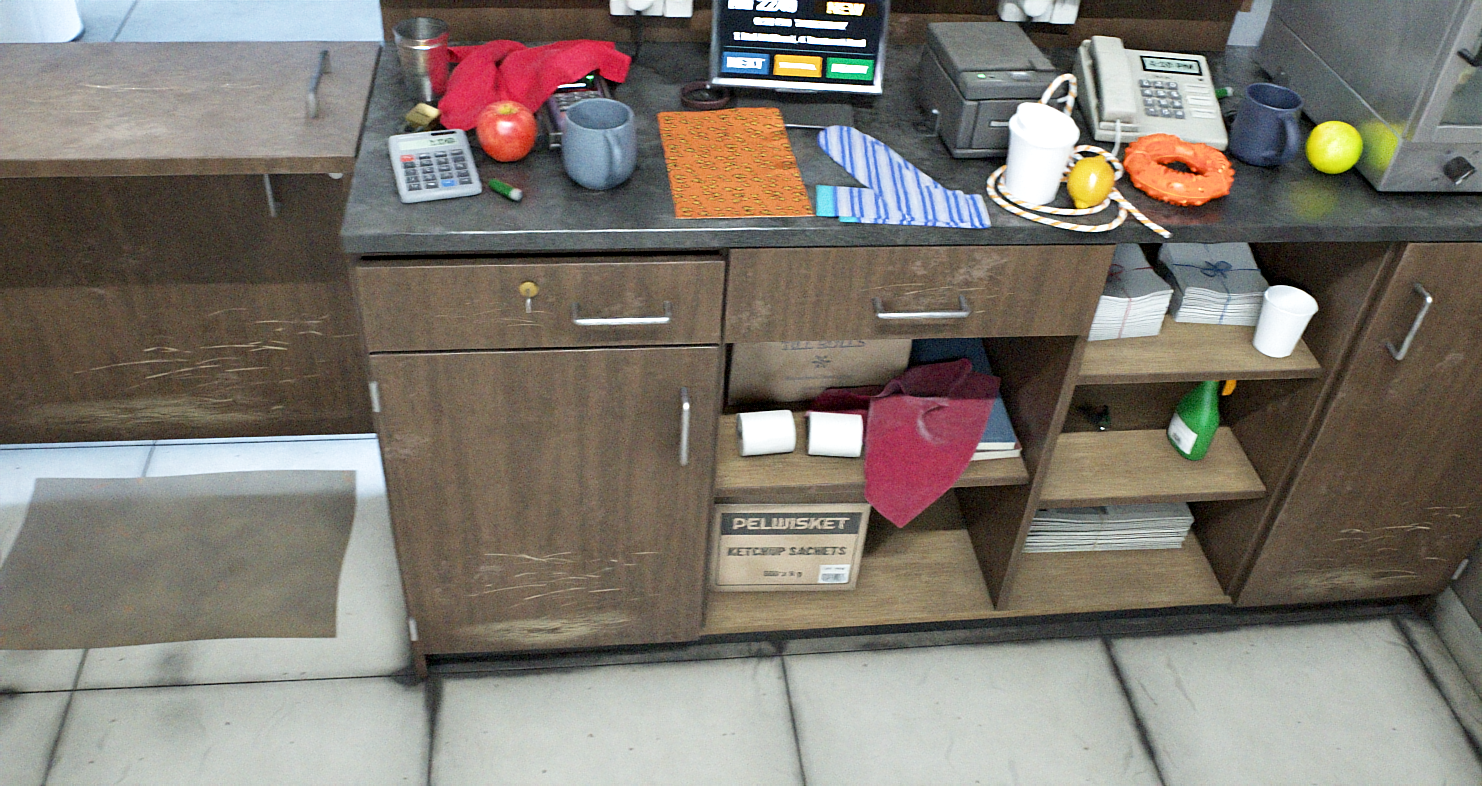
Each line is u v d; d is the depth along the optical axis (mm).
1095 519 2294
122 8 4018
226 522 2367
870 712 2151
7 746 1972
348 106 1768
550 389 1734
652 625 2089
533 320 1655
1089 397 2289
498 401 1736
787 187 1677
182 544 2318
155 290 2143
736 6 1771
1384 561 2239
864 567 2273
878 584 2244
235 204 2057
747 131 1781
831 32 1788
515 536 1913
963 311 1691
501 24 1938
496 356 1685
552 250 1612
